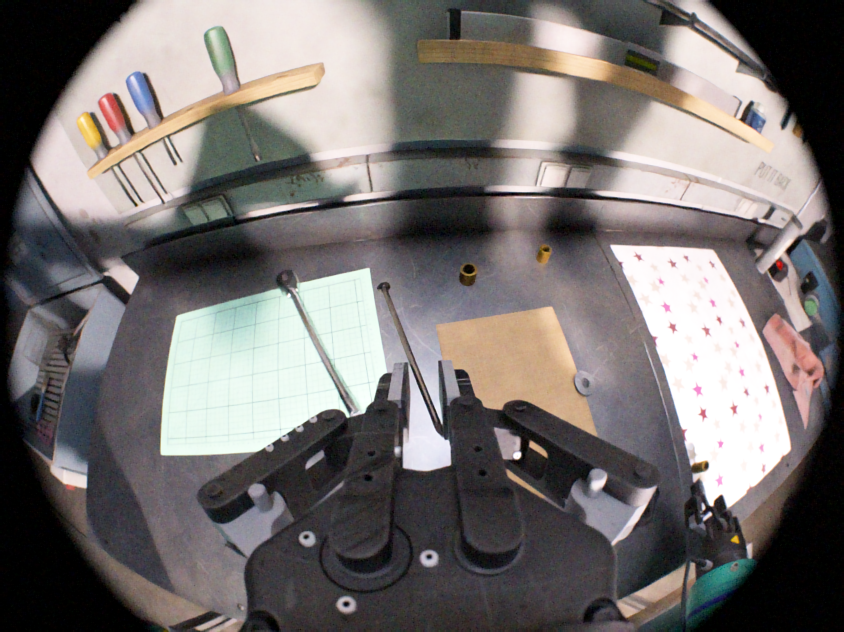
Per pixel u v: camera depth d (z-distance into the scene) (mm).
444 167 475
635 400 404
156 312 528
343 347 473
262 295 534
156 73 237
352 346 473
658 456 350
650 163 484
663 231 605
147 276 592
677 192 499
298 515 78
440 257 569
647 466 59
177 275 583
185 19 187
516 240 589
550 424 87
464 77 350
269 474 70
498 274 544
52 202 331
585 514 58
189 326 502
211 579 261
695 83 258
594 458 69
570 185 494
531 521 54
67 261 447
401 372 133
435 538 53
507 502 52
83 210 402
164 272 593
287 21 246
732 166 414
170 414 404
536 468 92
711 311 482
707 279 530
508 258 564
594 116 391
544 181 488
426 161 463
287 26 252
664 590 679
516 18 241
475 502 54
